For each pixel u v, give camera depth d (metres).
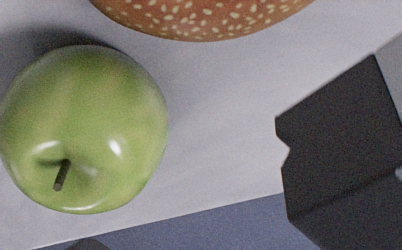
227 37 0.184
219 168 0.252
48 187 0.221
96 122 0.195
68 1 0.225
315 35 0.200
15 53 0.250
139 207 0.285
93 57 0.205
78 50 0.209
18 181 0.224
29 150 0.210
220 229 1.440
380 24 0.190
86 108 0.195
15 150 0.213
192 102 0.235
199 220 1.445
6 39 0.247
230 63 0.218
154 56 0.227
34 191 0.223
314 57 0.205
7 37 0.246
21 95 0.208
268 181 0.247
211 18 0.176
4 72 0.259
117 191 0.209
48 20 0.234
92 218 0.302
